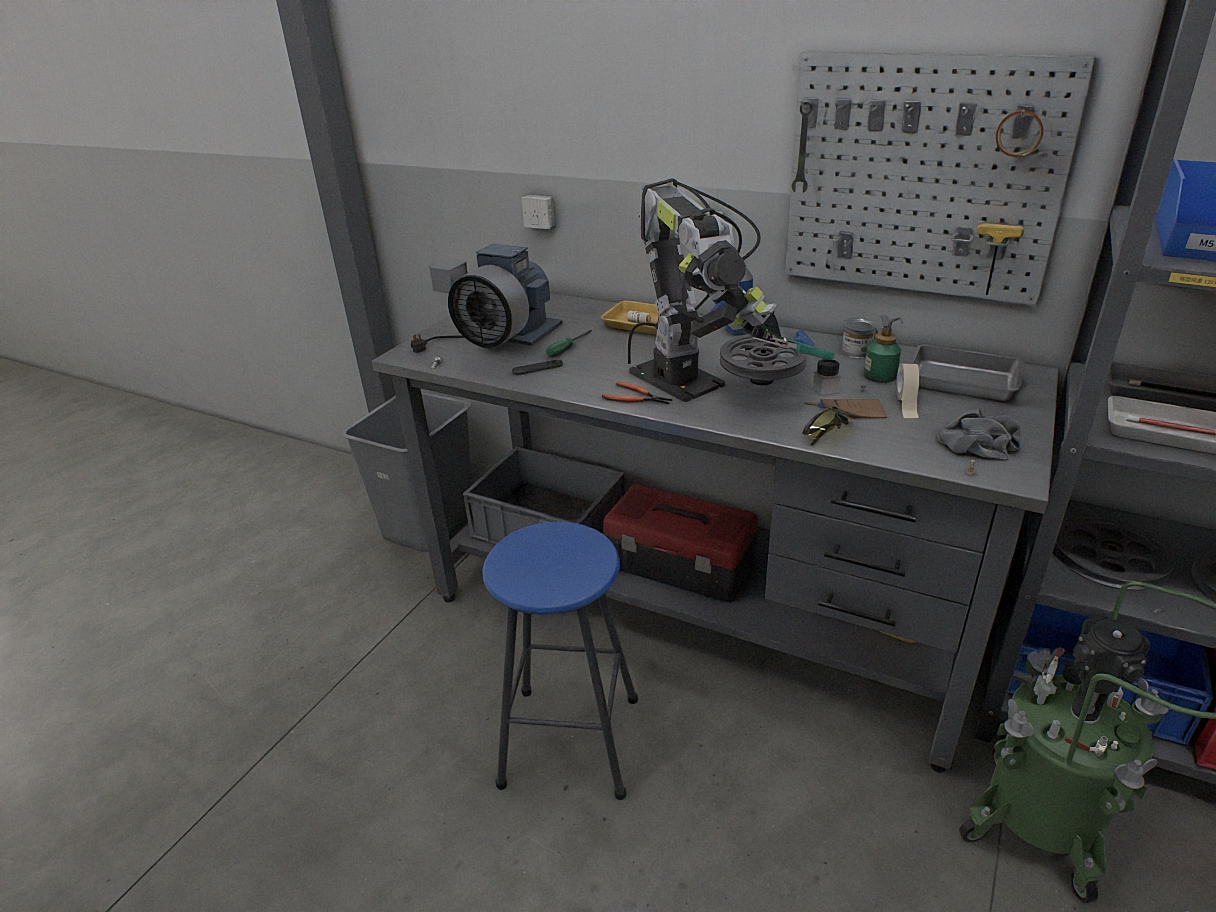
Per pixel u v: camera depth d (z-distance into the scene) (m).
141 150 3.012
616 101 2.064
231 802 1.941
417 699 2.199
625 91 2.040
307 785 1.976
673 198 1.700
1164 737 1.825
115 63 2.844
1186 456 1.479
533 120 2.199
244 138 2.733
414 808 1.910
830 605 1.765
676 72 1.957
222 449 3.425
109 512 3.049
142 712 2.194
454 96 2.275
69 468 3.346
